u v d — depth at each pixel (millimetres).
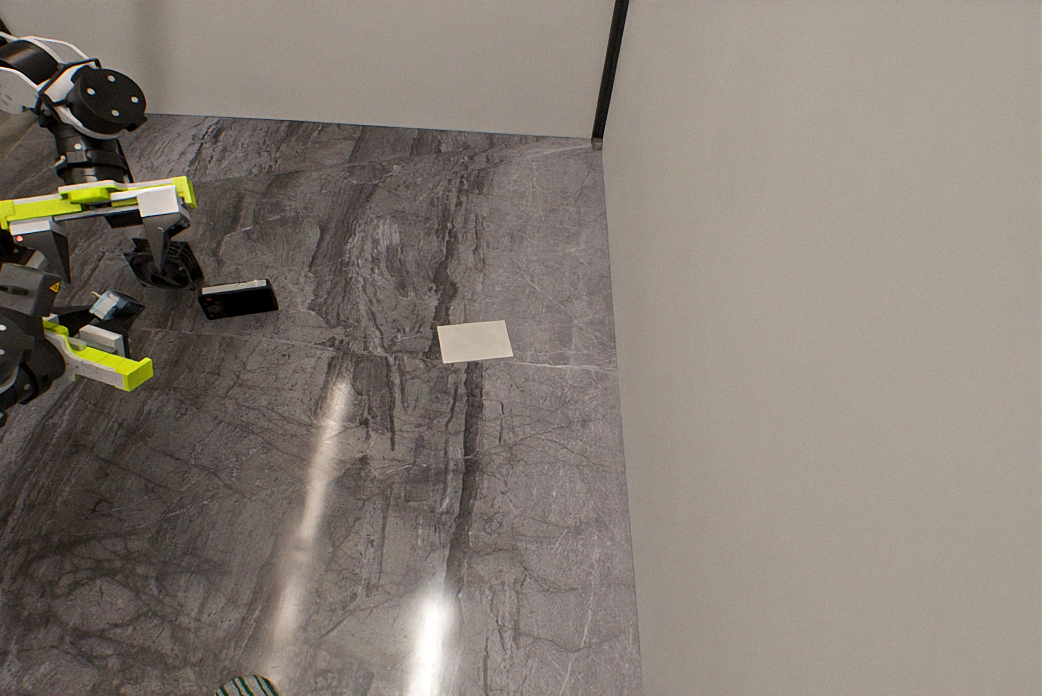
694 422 628
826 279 390
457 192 1286
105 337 669
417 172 1315
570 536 876
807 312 412
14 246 1088
